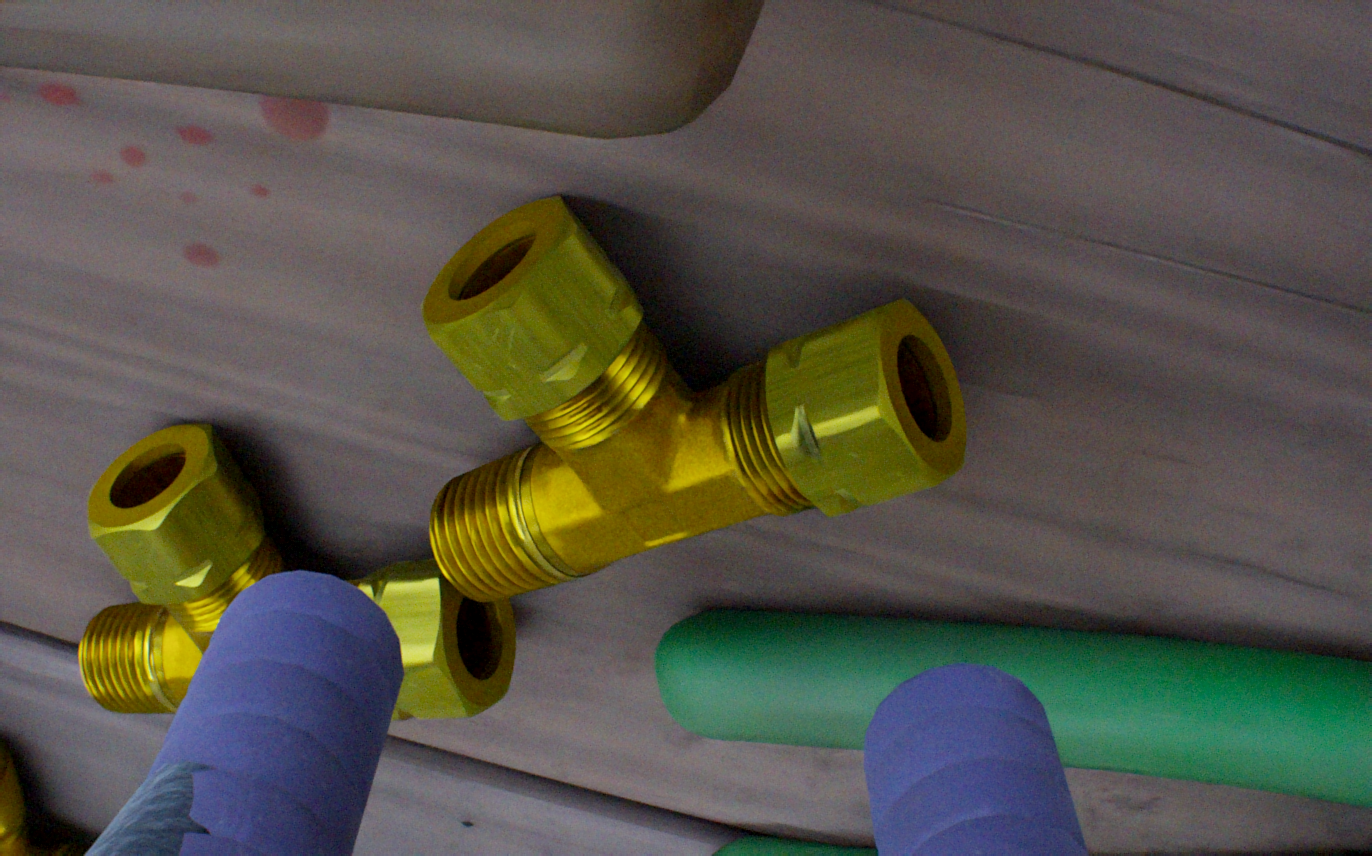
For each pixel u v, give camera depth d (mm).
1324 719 169
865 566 185
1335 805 195
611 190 160
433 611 185
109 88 164
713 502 162
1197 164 144
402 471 190
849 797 212
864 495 154
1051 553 178
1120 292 155
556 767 221
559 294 151
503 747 220
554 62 100
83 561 214
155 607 206
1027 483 172
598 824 228
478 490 176
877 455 151
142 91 163
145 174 170
